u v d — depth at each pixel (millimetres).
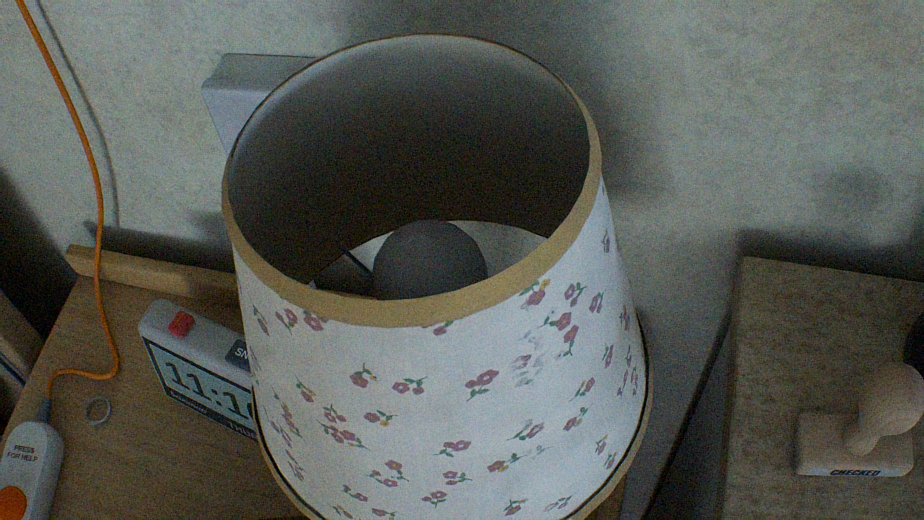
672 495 620
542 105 291
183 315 481
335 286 603
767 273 417
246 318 269
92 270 600
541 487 289
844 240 429
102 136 513
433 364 229
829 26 319
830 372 378
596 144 245
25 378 648
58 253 683
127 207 583
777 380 379
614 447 315
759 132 381
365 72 296
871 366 377
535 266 219
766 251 454
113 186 563
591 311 255
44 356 570
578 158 300
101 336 579
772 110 368
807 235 434
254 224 304
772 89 357
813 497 340
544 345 242
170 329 477
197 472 508
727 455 361
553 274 229
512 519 296
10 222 659
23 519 463
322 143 320
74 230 637
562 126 291
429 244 283
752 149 392
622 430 317
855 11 308
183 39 420
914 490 333
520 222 410
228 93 401
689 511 502
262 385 289
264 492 497
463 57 290
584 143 276
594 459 303
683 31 344
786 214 424
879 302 399
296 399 264
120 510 491
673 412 649
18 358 614
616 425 308
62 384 554
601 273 256
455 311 214
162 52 432
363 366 232
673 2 333
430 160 365
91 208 598
